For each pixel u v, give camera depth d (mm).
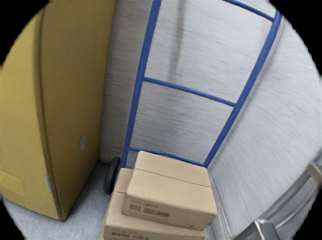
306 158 394
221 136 554
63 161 494
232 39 611
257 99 693
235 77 692
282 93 544
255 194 566
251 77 444
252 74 440
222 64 666
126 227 419
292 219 377
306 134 411
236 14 559
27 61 255
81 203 694
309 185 358
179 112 793
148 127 844
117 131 864
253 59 646
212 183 910
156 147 912
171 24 594
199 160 952
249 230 444
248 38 603
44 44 270
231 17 567
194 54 651
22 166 401
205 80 706
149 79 466
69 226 587
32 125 328
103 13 484
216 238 695
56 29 289
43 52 275
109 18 548
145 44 408
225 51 638
